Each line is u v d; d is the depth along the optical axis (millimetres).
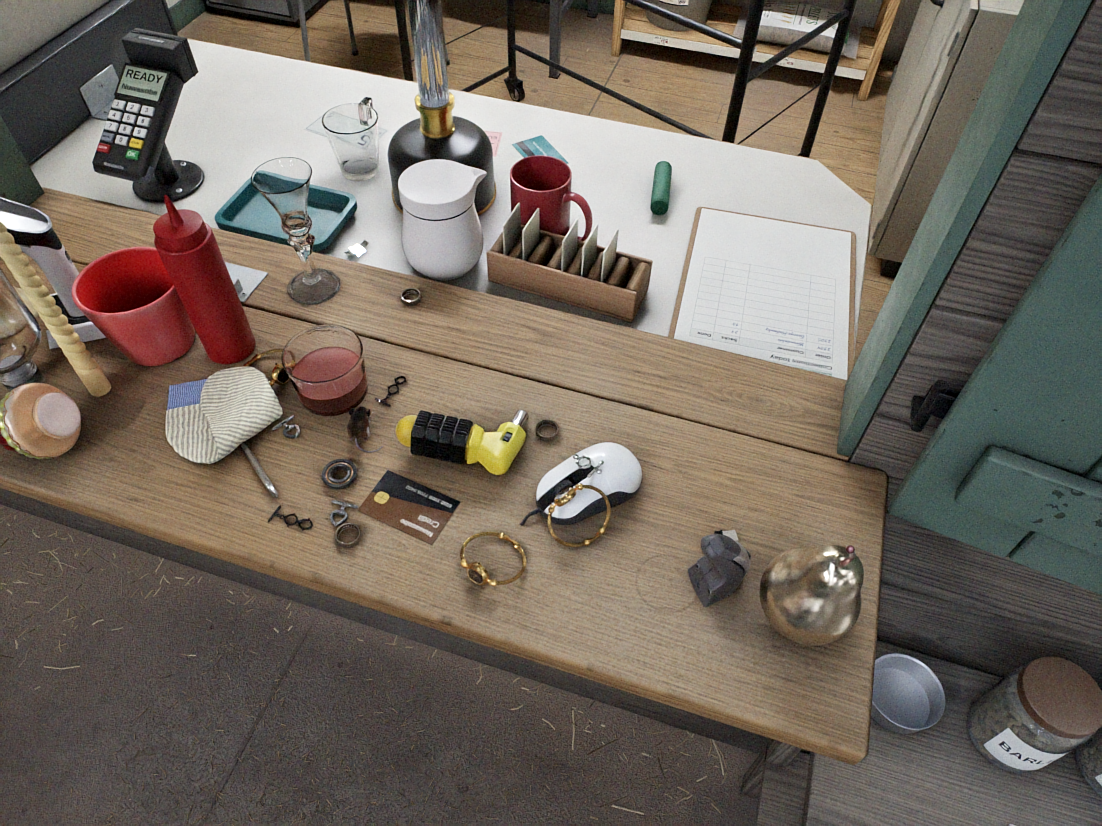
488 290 1040
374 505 783
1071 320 553
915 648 1072
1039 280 545
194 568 1797
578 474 770
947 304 654
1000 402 627
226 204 1107
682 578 741
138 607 1736
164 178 1149
